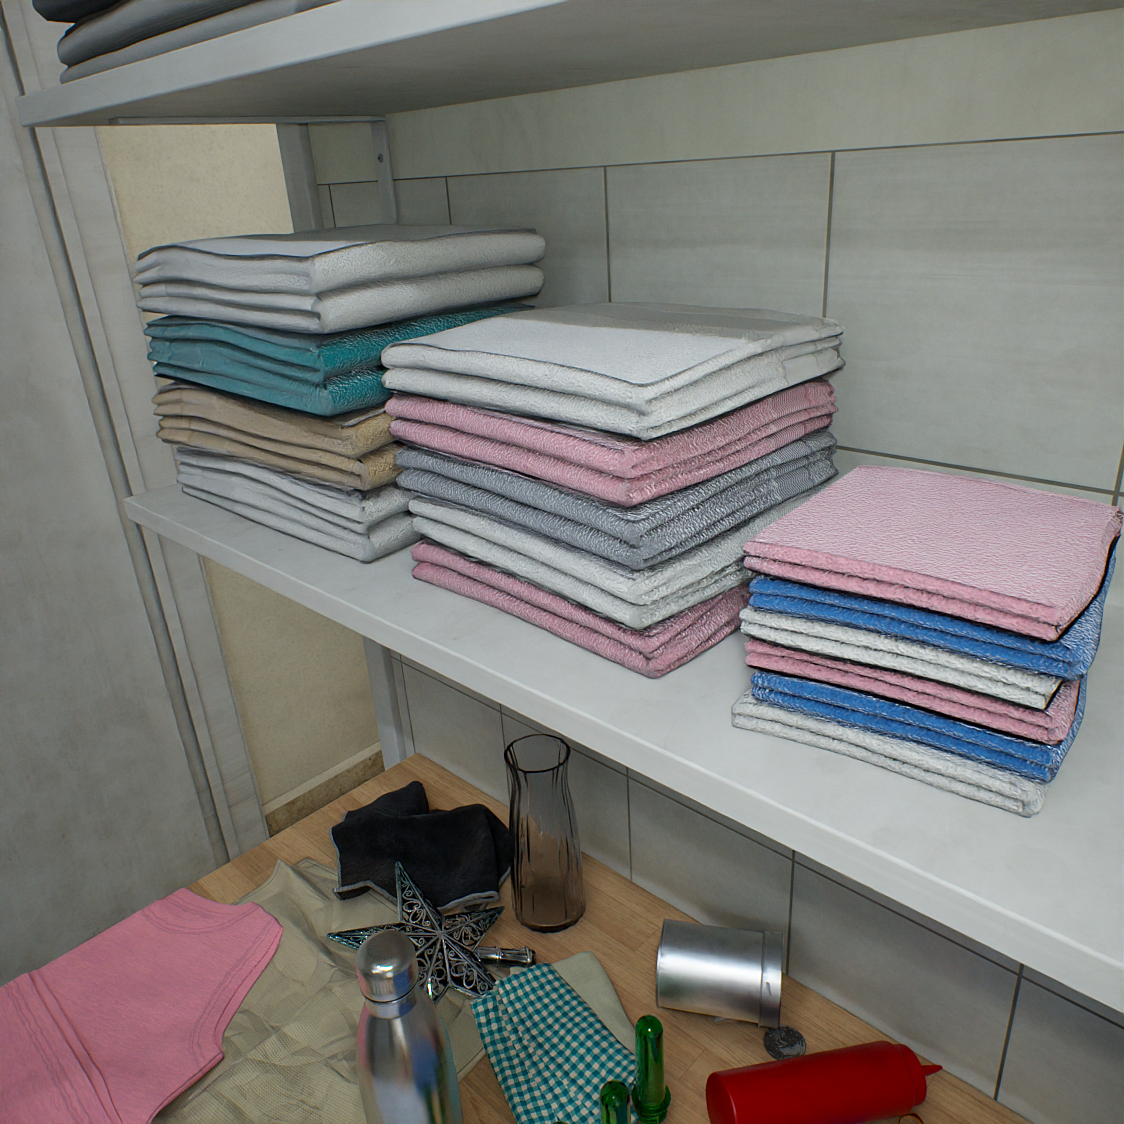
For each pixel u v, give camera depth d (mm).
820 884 822
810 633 424
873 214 590
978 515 438
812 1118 703
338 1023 860
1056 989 688
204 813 2187
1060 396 548
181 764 2060
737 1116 687
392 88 631
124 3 643
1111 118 485
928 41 534
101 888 1982
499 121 785
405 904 893
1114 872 359
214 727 2150
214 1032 853
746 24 437
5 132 1533
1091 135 494
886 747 420
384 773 1230
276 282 635
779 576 424
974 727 397
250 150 1954
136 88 596
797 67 592
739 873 894
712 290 693
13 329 1609
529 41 446
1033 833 382
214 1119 779
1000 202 536
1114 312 514
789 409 546
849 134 583
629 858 1013
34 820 1838
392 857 1067
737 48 531
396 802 1121
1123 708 461
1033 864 366
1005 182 531
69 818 1892
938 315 582
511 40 438
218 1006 889
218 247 703
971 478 485
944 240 565
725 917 931
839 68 574
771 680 447
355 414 667
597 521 484
